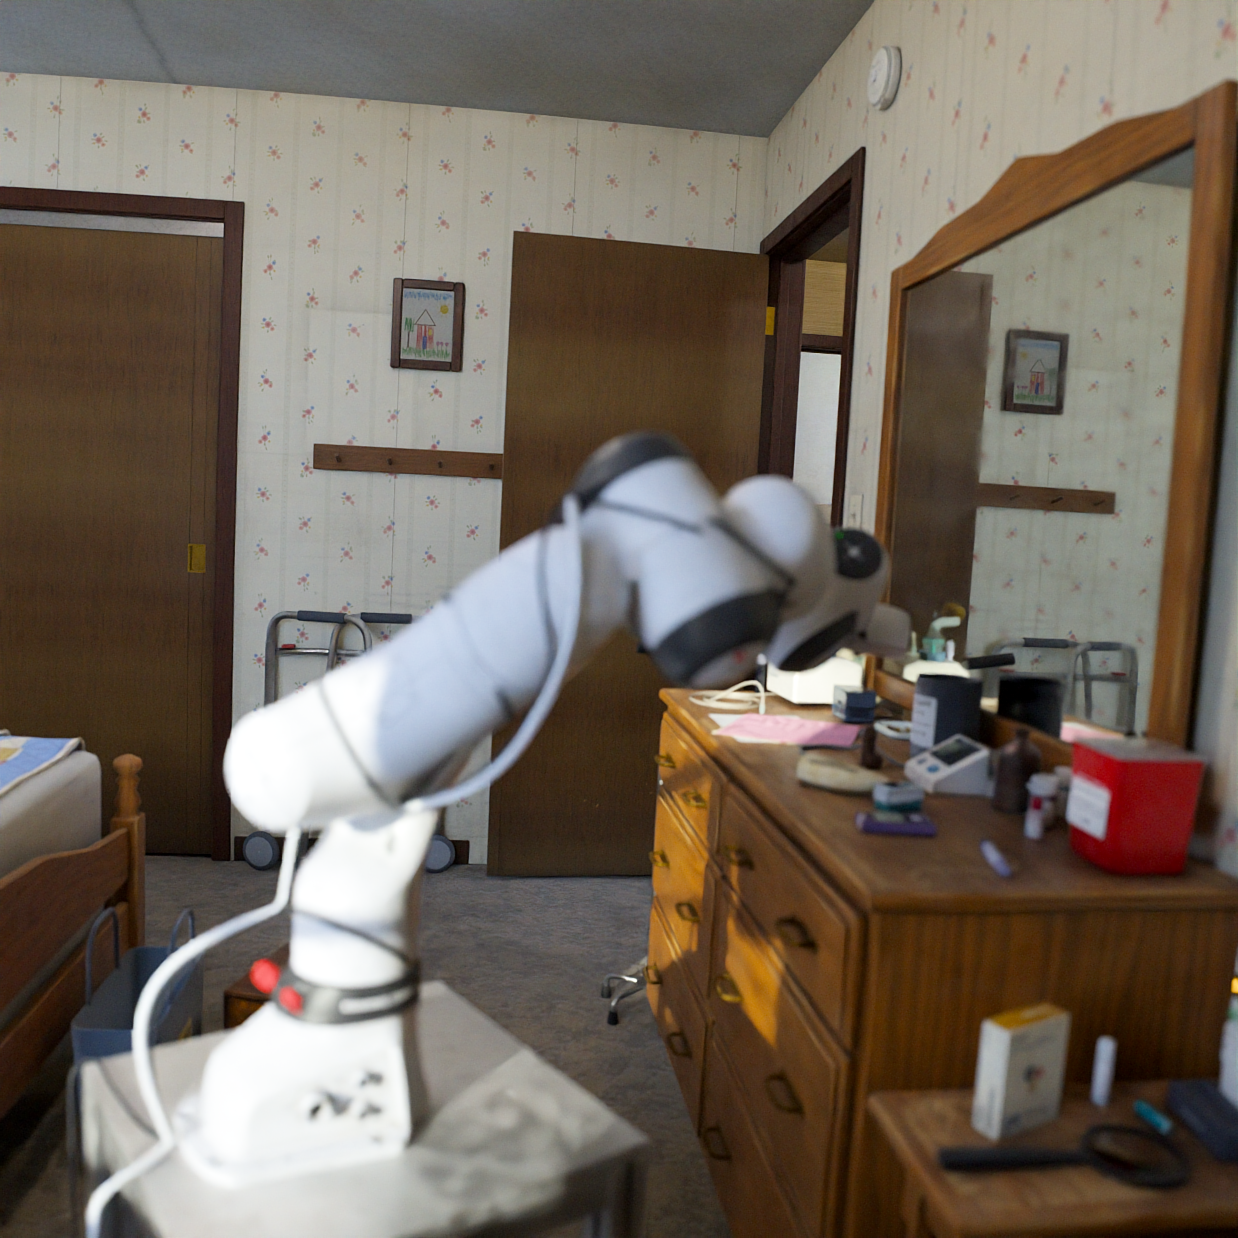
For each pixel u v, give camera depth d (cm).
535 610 78.8
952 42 206.2
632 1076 224.0
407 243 334.6
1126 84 147.8
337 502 339.5
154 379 330.1
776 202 332.6
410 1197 84.1
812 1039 124.5
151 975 211.6
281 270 330.4
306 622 341.8
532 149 336.7
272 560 338.6
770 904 144.2
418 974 95.5
